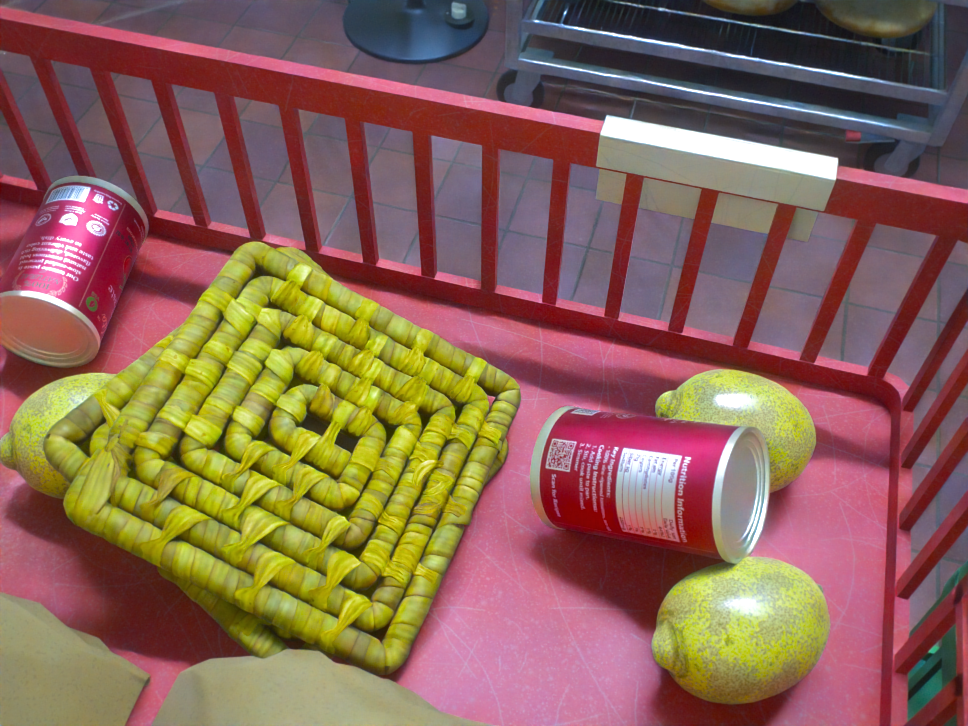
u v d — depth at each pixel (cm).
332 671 43.8
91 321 62.7
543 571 57.0
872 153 181.1
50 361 65.9
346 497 54.1
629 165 55.5
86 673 49.3
